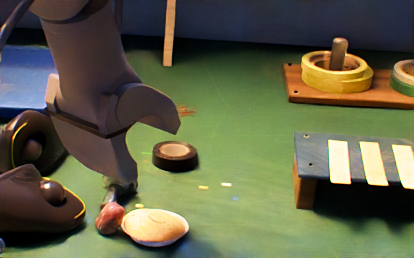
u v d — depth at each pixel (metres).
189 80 1.554
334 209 1.223
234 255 1.114
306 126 1.433
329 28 1.728
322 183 1.281
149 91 0.989
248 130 1.407
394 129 1.445
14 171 1.101
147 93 0.988
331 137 1.272
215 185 1.257
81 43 0.921
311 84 1.529
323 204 1.232
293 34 1.733
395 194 1.268
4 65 1.547
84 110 0.973
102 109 0.956
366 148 1.249
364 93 1.523
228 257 1.110
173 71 1.582
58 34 0.918
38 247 1.100
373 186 1.283
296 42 1.741
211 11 1.712
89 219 1.161
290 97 1.499
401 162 1.221
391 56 1.711
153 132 1.380
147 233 1.115
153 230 1.119
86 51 0.928
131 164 1.012
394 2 1.706
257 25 1.725
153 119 1.036
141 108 0.989
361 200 1.248
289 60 1.660
